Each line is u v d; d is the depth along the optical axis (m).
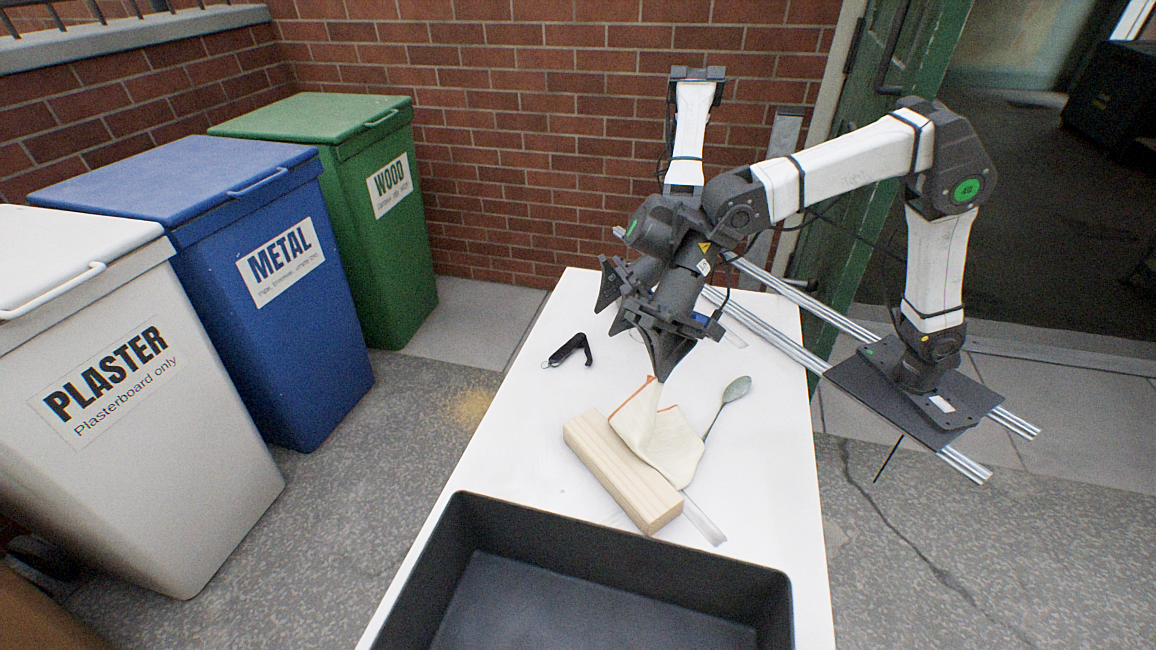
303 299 1.497
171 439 1.172
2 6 1.318
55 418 0.933
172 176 1.251
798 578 0.607
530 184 2.098
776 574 0.479
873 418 1.746
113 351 1.012
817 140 1.690
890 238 0.734
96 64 1.455
